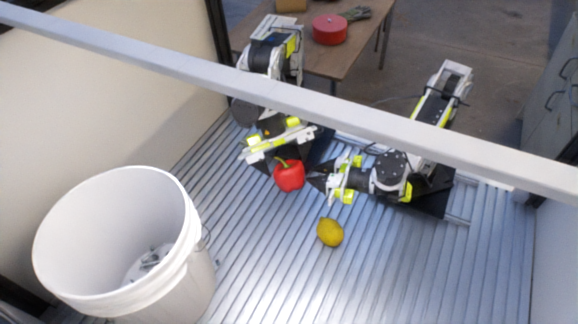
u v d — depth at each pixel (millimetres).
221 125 1396
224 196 1170
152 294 684
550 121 1819
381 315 908
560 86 1858
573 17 2798
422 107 825
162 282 672
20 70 707
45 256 693
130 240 962
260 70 762
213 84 426
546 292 859
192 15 1100
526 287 944
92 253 855
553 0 3786
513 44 3247
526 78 2909
